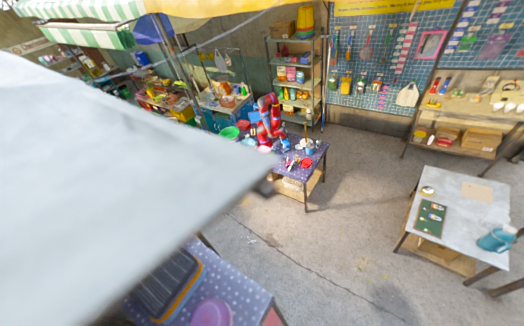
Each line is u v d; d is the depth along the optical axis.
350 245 2.621
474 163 3.019
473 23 2.307
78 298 0.294
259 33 3.720
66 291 0.312
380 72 3.031
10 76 1.281
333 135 3.923
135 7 2.175
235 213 3.252
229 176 0.524
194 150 0.634
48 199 0.526
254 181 0.520
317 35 3.030
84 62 6.007
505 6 2.149
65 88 1.055
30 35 6.088
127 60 7.050
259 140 2.909
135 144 0.731
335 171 3.388
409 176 3.074
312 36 3.044
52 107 0.951
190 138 0.678
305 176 2.484
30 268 0.367
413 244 2.370
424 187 2.267
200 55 3.807
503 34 2.223
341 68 3.287
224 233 3.069
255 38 3.829
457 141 2.922
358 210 2.892
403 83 2.968
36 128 0.819
